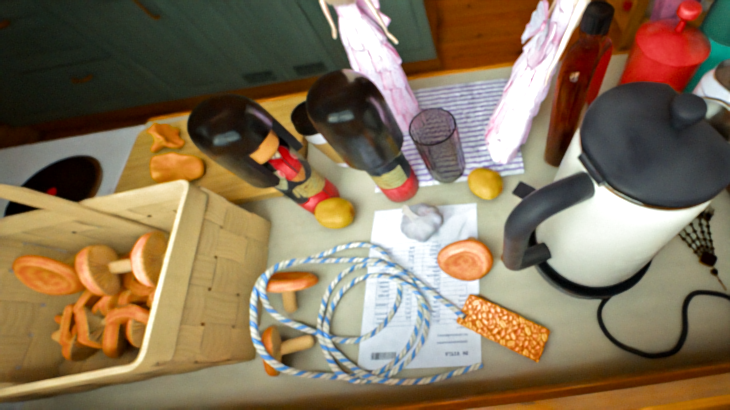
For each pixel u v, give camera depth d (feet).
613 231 0.742
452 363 1.155
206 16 4.340
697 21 4.046
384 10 4.644
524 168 1.484
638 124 0.646
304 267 1.345
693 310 1.182
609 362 1.128
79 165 1.680
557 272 1.167
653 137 0.629
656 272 1.250
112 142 1.773
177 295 0.930
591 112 0.685
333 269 1.334
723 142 0.630
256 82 5.501
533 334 1.140
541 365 1.138
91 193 1.606
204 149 0.898
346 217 1.330
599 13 0.855
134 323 1.129
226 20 4.452
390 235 1.380
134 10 4.117
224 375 1.180
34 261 1.042
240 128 0.902
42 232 1.139
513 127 1.237
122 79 5.048
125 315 1.115
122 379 1.000
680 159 0.607
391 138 1.041
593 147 0.646
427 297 1.260
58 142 1.806
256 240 1.323
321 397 1.132
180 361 0.905
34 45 4.324
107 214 1.103
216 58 4.960
